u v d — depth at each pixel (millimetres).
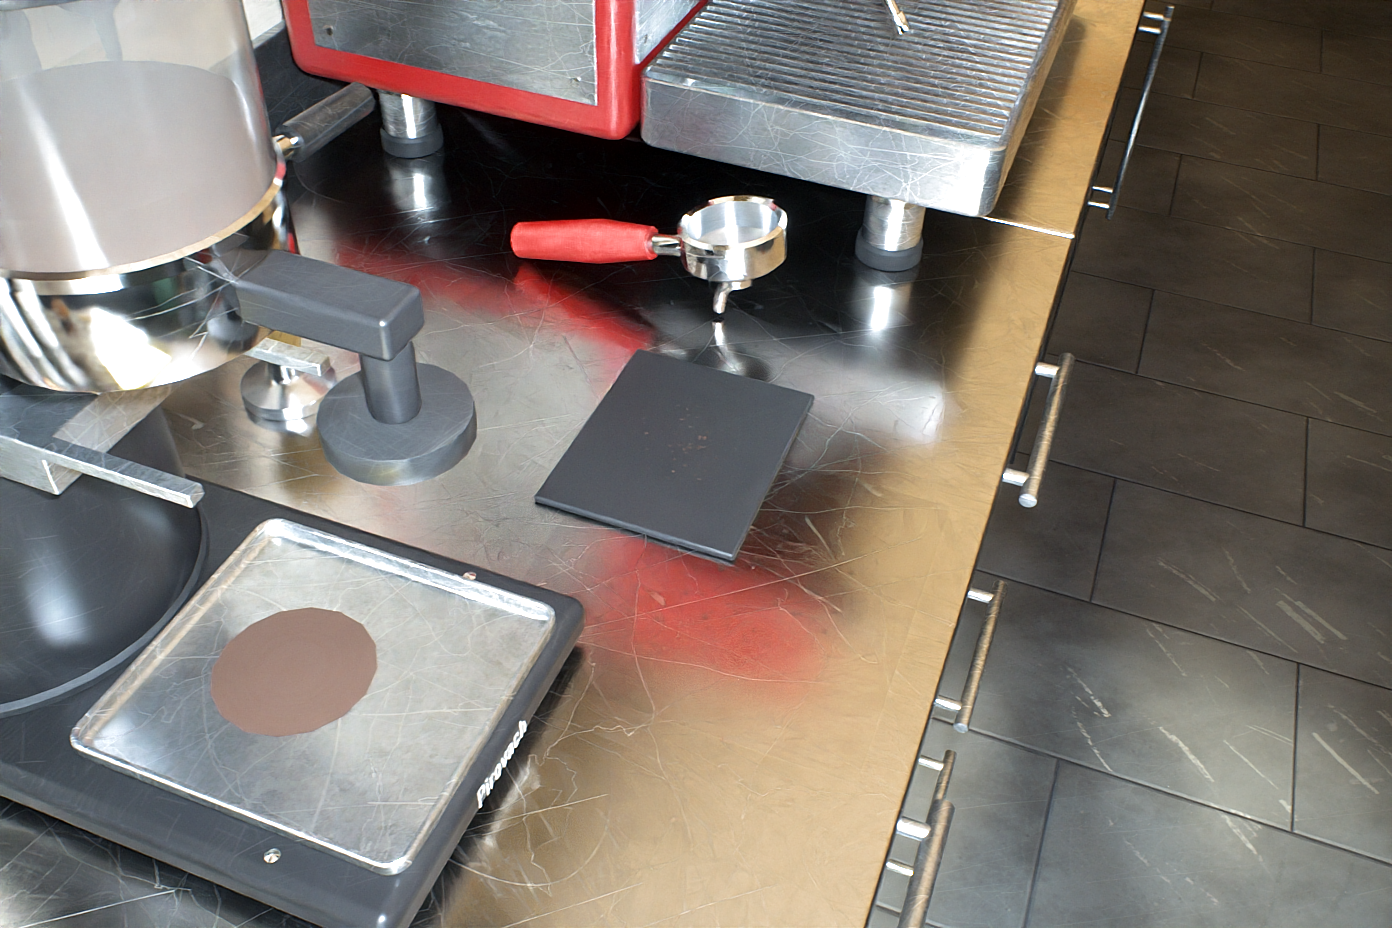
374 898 501
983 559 1963
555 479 718
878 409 781
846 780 583
